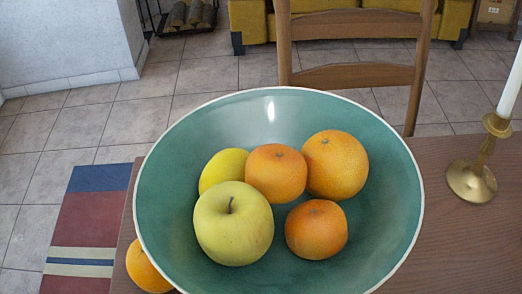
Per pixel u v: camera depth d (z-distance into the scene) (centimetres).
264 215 33.9
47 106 204.0
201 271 34.5
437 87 195.0
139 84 210.2
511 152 60.4
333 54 219.4
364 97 191.1
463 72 204.4
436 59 213.9
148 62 225.5
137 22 214.2
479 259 47.1
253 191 35.0
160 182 41.5
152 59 227.5
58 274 129.2
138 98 201.2
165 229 37.6
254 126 48.8
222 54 225.2
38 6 173.8
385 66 92.0
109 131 184.4
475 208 53.1
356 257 35.5
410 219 35.3
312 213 36.6
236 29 209.0
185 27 241.1
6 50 190.2
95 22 185.9
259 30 210.1
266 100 49.3
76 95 208.6
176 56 227.5
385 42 227.7
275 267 37.2
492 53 219.5
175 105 194.7
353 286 31.3
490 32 239.5
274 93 49.5
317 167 38.2
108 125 187.6
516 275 44.3
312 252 35.3
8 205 153.8
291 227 36.1
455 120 176.5
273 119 49.0
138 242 44.9
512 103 43.7
